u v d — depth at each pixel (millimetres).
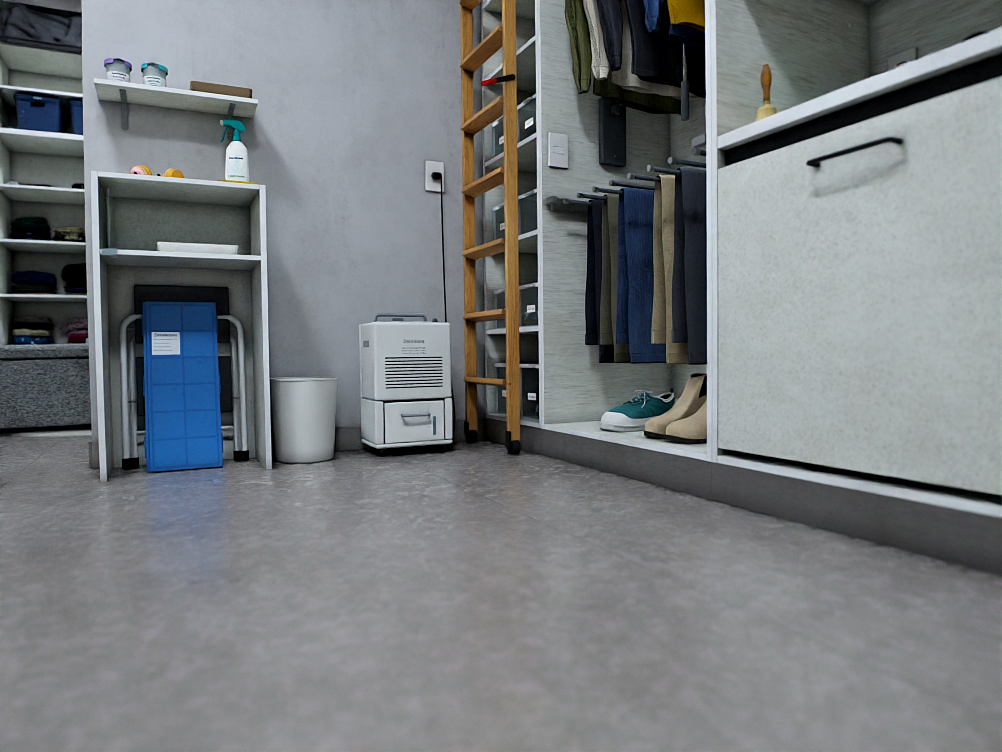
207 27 2393
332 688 766
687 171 1988
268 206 2508
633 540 1355
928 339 1203
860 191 1314
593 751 639
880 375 1289
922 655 823
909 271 1231
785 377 1491
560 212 2454
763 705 716
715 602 1015
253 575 1163
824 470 1461
